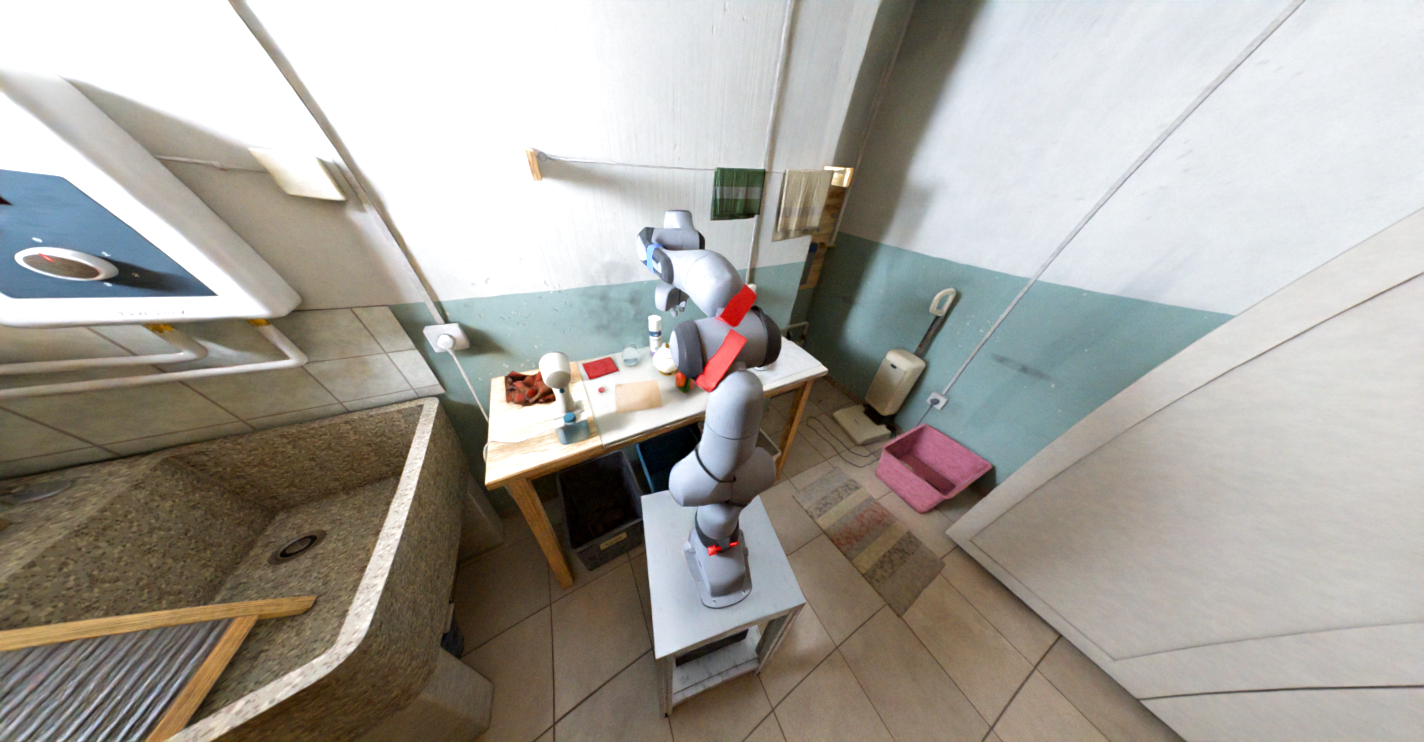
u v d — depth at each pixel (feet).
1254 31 3.706
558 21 2.619
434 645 2.704
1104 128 4.301
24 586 2.419
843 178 4.219
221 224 2.430
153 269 2.287
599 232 3.519
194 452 3.037
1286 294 2.849
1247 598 3.401
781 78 3.580
